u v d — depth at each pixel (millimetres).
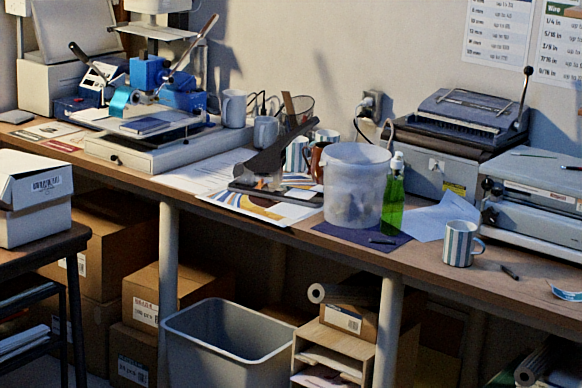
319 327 2963
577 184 2673
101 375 3735
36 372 3756
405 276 2675
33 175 2842
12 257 2820
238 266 3975
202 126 3386
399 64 3319
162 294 3225
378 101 3363
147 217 3745
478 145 2945
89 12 3726
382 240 2688
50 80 3562
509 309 2514
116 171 3142
